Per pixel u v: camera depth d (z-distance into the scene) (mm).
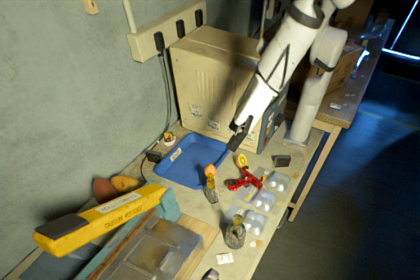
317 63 680
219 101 754
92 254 632
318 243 1607
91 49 558
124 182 680
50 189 618
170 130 922
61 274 605
